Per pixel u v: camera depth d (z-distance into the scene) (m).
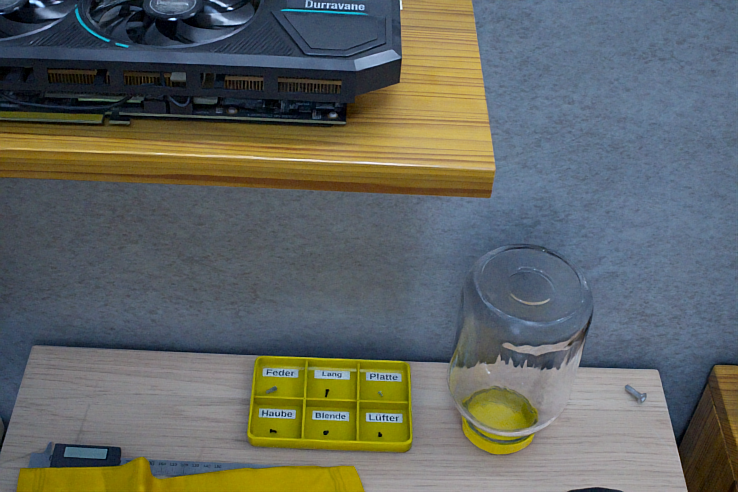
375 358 1.046
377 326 1.014
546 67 0.811
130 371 0.997
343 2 0.545
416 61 0.590
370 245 0.940
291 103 0.542
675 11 0.776
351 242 0.938
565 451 0.961
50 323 1.009
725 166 0.879
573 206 0.910
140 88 0.509
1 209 0.908
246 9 0.541
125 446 0.933
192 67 0.501
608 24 0.784
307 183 0.527
